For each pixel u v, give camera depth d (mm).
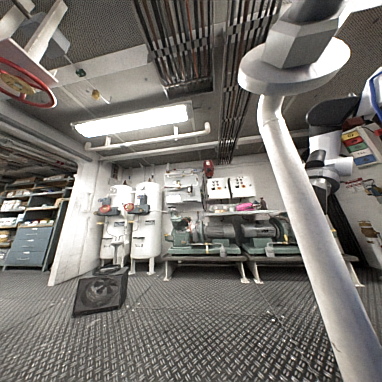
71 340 663
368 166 1228
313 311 788
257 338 628
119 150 1892
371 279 1133
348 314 111
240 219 1871
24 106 1140
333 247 128
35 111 1194
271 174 2008
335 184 271
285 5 610
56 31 588
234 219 1783
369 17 710
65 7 623
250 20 604
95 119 1200
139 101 1141
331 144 468
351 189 1483
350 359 106
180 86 1030
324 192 230
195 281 1242
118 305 890
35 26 533
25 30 543
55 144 1412
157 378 486
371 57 894
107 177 2140
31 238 1880
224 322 734
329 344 584
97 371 518
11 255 1844
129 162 2279
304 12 106
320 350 560
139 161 2259
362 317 109
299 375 476
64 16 660
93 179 1872
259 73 145
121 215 1758
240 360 534
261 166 2078
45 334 707
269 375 480
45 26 497
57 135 1480
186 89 1053
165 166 2404
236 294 1000
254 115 1355
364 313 111
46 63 847
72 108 1180
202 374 492
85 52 802
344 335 110
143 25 596
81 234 1603
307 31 111
